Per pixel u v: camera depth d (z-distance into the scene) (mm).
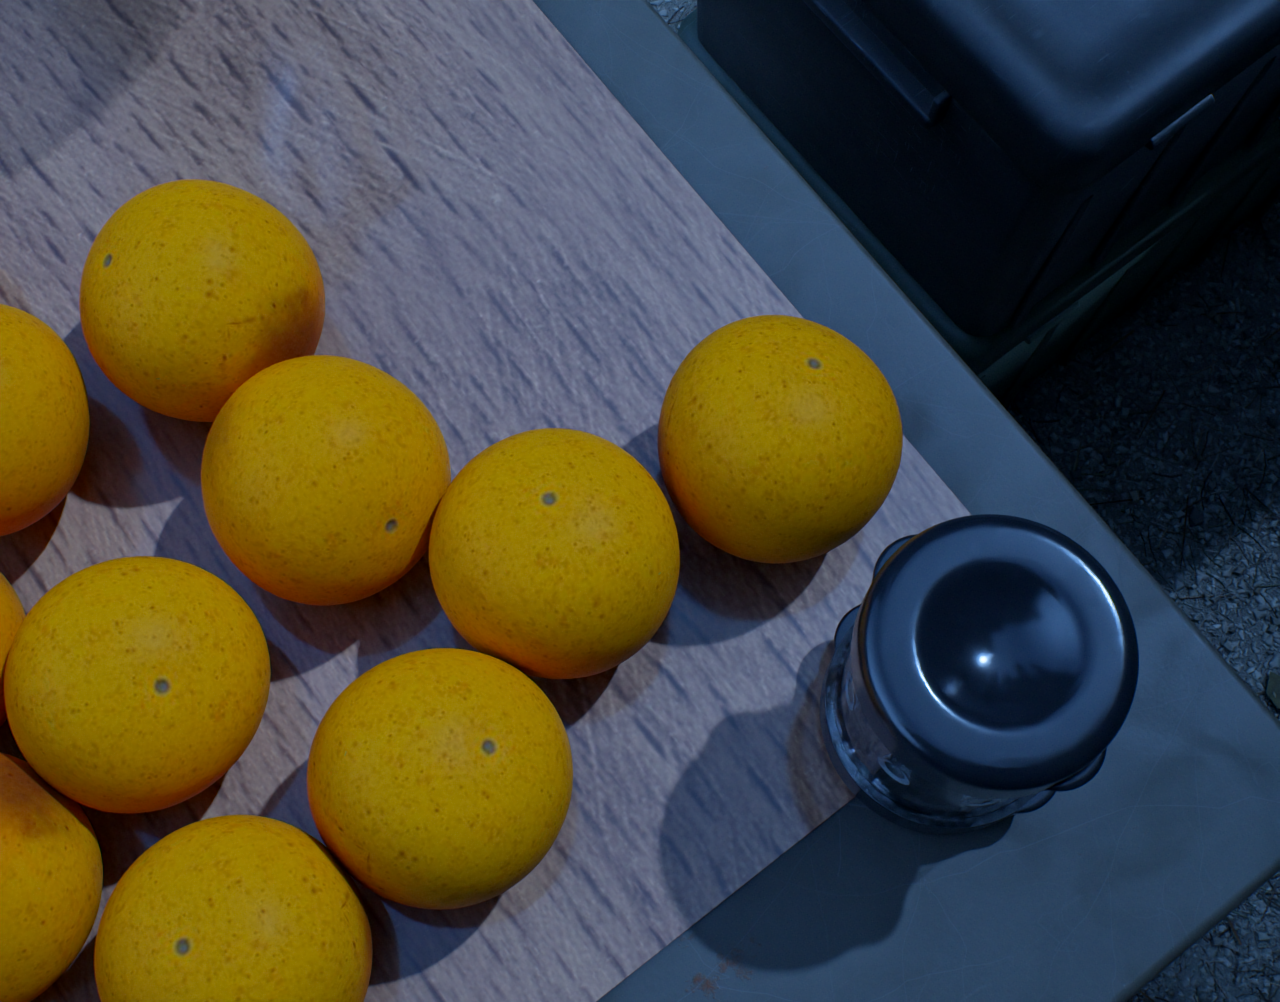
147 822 530
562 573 483
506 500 490
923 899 527
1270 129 1350
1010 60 1020
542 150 603
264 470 494
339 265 589
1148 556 1553
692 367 516
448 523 498
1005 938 524
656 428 572
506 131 605
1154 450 1584
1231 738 544
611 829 531
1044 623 459
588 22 621
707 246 593
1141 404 1598
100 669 471
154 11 618
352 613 551
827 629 552
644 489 502
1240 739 544
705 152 605
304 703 542
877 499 515
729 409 500
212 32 616
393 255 590
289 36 616
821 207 599
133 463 566
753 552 519
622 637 497
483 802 466
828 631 551
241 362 521
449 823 463
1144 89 1015
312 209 595
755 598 554
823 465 497
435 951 519
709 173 603
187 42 615
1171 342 1618
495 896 490
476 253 591
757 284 589
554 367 578
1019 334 1316
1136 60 1024
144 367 516
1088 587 457
